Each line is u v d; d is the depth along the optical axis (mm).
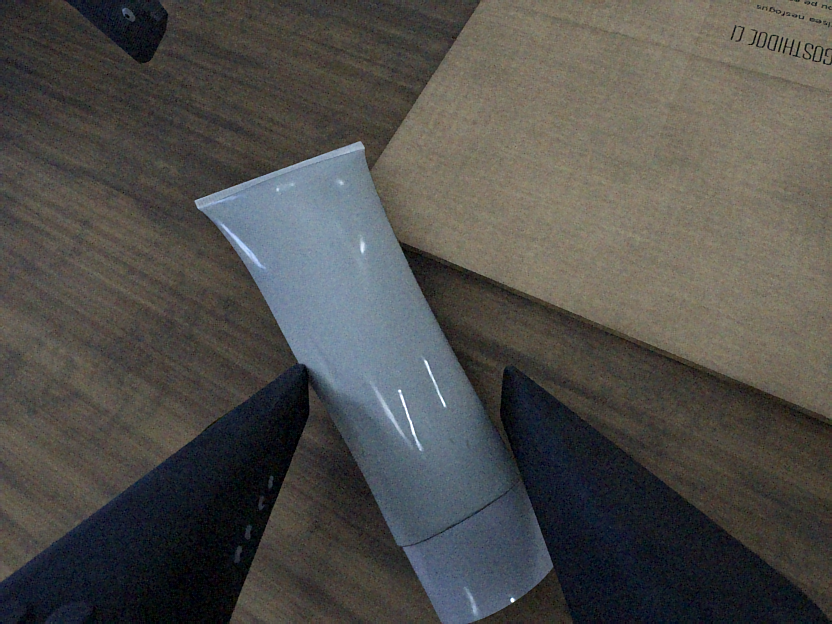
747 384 154
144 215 198
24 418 165
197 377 168
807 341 159
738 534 141
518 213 185
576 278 172
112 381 169
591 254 176
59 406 166
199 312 178
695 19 224
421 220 185
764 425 153
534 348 167
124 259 189
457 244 180
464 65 219
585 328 169
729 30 221
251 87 225
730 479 147
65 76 234
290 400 118
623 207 184
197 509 71
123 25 98
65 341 176
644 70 213
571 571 80
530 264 175
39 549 148
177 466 81
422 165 196
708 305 166
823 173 186
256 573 142
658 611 55
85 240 194
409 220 186
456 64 219
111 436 161
